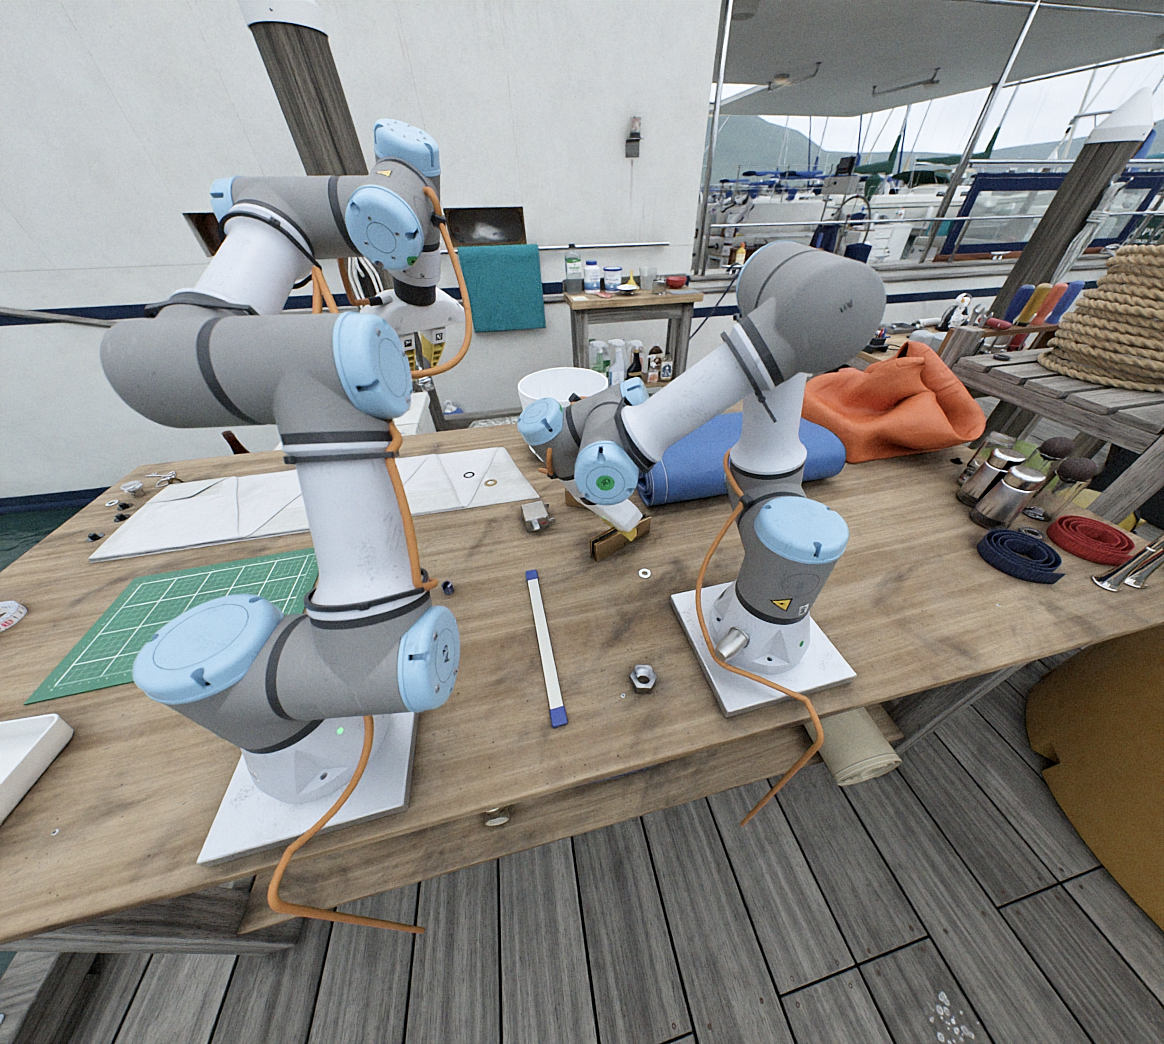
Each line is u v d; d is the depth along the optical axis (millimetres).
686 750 437
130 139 1786
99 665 522
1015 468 666
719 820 1013
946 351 1001
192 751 441
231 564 664
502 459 922
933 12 2501
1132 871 883
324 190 347
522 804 862
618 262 2547
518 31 1844
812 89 4325
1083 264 3362
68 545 710
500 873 939
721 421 873
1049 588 607
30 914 341
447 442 992
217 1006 788
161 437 2588
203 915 662
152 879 358
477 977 814
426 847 807
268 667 295
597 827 832
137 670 278
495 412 2660
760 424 431
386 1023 770
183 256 2069
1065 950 833
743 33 2785
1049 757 1108
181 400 257
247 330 250
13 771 398
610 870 940
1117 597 592
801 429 818
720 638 501
